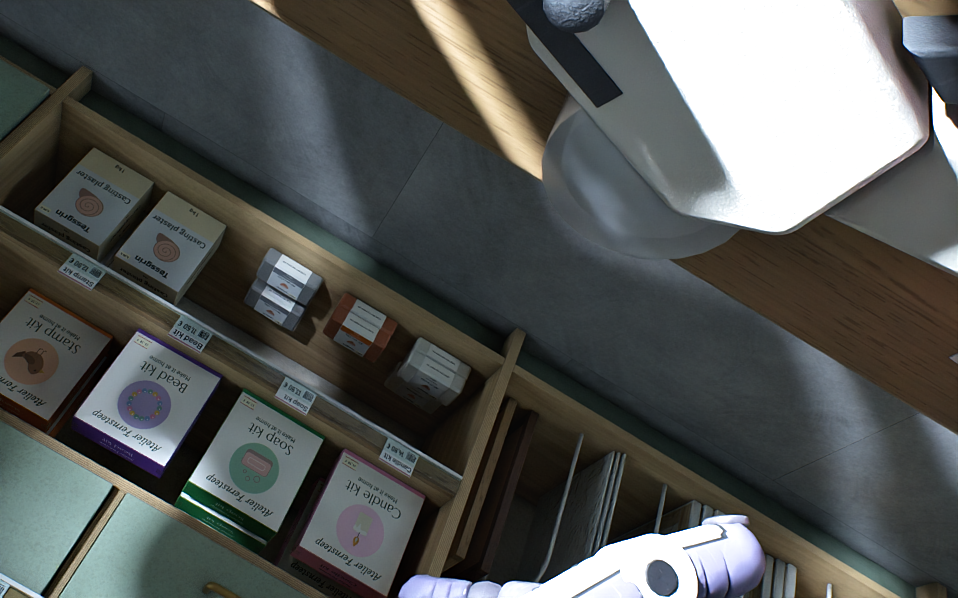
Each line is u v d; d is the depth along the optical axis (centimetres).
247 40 146.4
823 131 25.6
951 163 25.6
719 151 27.4
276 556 171.4
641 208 30.7
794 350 147.9
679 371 162.5
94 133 164.1
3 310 164.4
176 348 149.3
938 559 171.5
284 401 145.4
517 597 23.0
